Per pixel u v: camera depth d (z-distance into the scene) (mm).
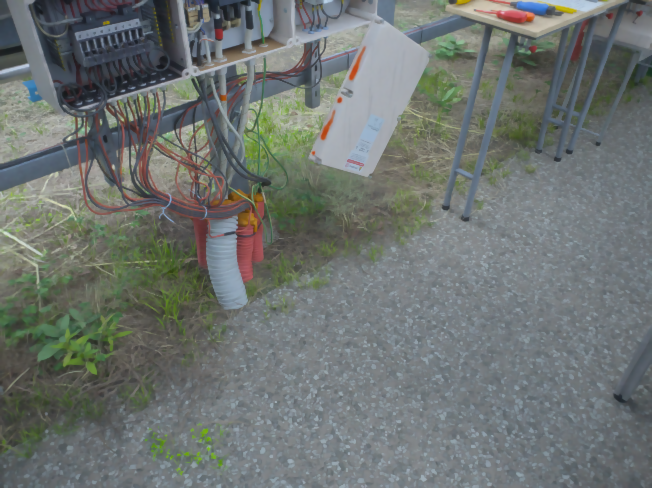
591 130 3064
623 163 2794
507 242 2304
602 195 2573
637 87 3509
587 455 1567
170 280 2101
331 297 2052
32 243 2253
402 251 2258
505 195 2571
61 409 1677
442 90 3258
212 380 1763
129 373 1743
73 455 1564
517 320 1965
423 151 2857
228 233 1919
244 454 1567
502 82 2059
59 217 2354
